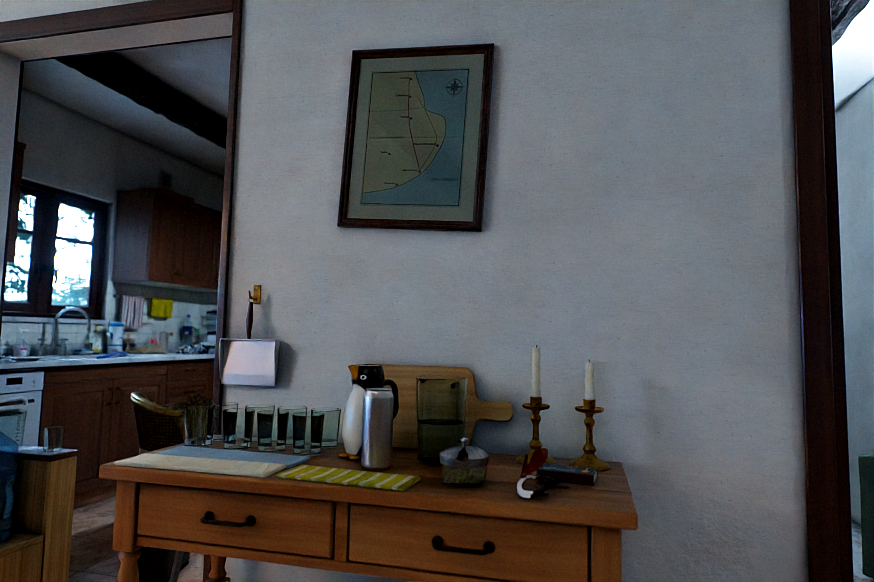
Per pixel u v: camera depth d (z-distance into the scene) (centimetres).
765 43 139.1
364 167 160.8
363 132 161.8
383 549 109.6
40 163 388.4
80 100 394.8
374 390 124.6
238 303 167.9
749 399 133.2
